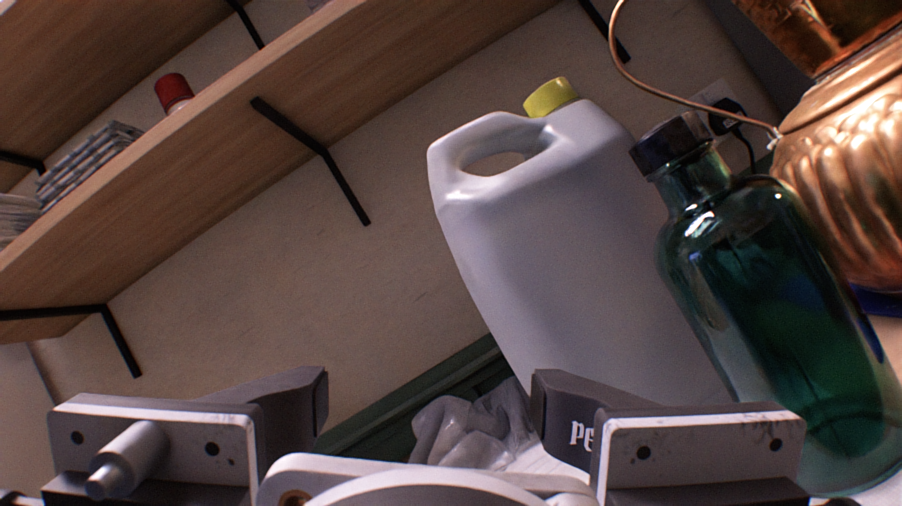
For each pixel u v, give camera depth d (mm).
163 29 791
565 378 157
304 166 837
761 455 95
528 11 779
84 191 546
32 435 749
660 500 90
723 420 95
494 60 819
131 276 819
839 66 299
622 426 93
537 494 75
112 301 857
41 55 675
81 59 734
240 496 88
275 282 833
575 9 812
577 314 315
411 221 818
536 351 326
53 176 625
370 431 782
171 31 806
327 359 820
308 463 75
